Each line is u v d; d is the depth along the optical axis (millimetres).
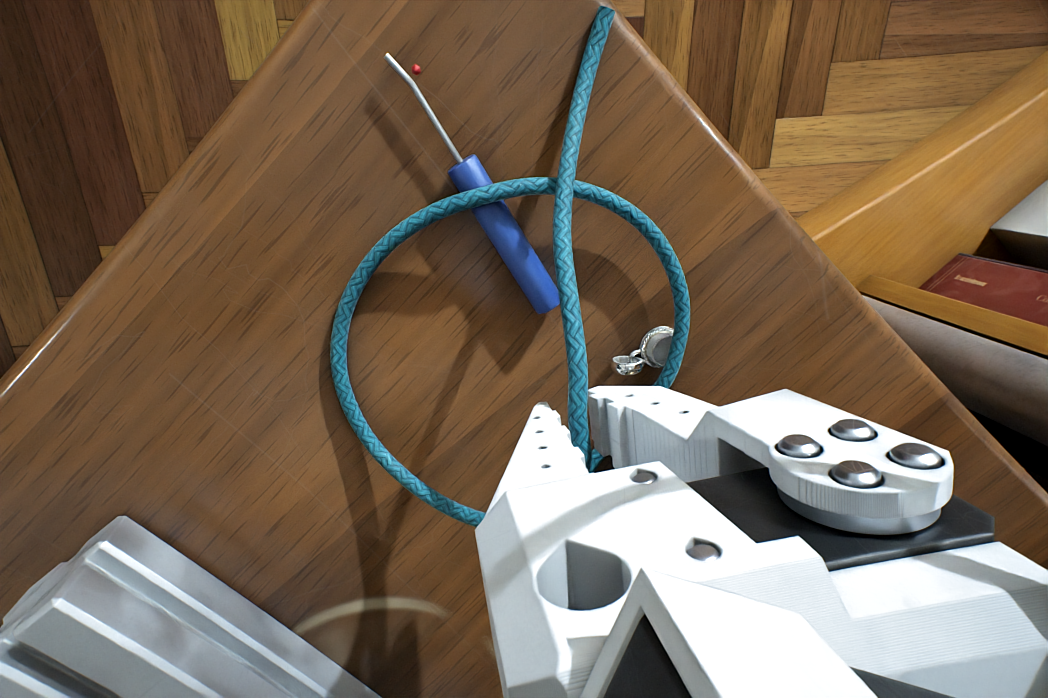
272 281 192
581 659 68
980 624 75
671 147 193
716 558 80
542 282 192
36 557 213
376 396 209
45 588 194
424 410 213
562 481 103
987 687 75
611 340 213
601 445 164
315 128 179
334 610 235
